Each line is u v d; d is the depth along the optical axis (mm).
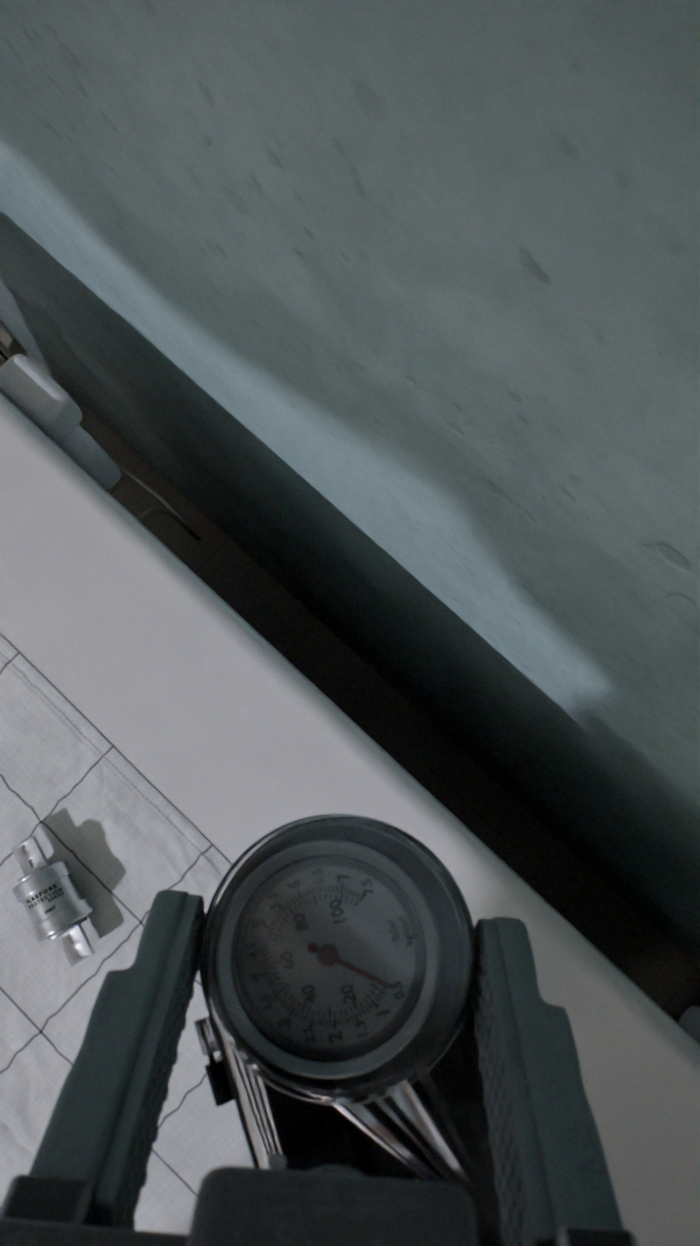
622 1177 397
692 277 155
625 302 175
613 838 813
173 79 245
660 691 359
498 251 194
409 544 486
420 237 215
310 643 1305
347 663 1298
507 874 425
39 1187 118
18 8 286
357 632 1054
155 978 160
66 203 448
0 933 425
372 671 1294
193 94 243
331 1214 89
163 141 287
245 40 201
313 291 295
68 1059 414
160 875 426
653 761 462
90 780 435
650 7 119
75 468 469
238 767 434
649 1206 394
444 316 239
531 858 1242
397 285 245
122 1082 139
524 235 182
